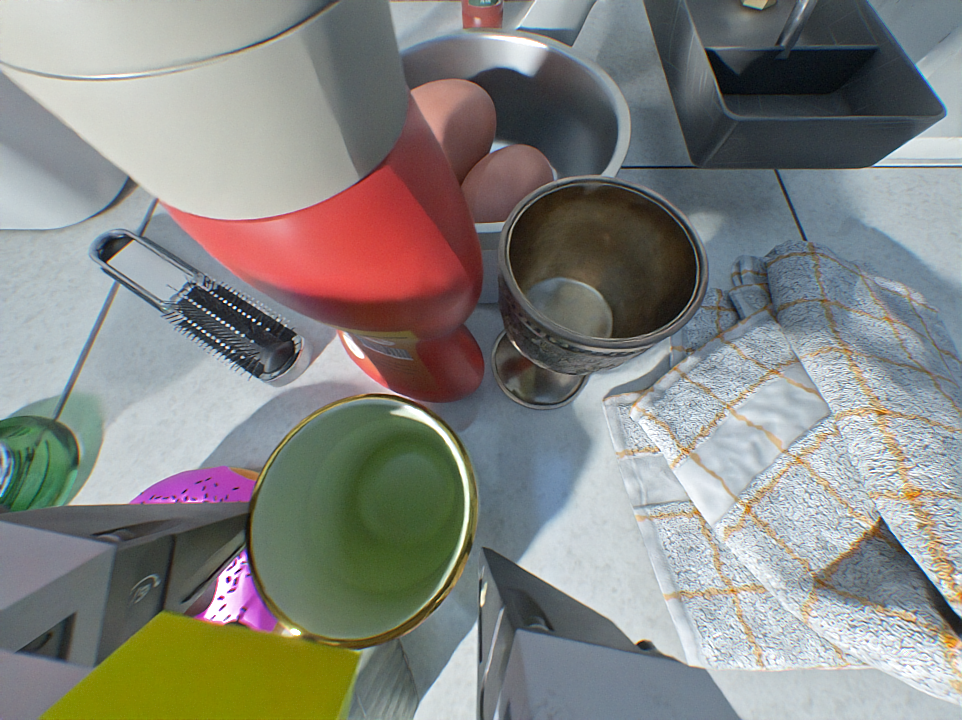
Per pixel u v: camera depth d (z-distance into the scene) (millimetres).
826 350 155
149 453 187
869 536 130
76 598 57
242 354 196
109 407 197
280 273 61
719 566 150
